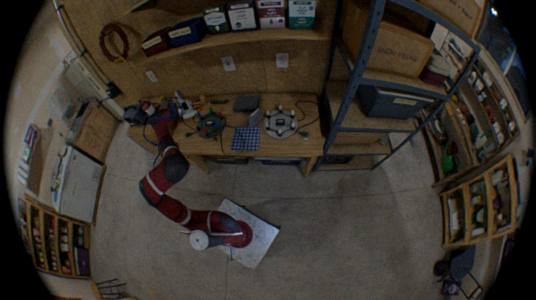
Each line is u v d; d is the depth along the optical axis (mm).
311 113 1275
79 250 1039
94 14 463
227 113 1346
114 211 1708
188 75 1235
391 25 440
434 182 1521
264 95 1403
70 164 1253
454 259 678
